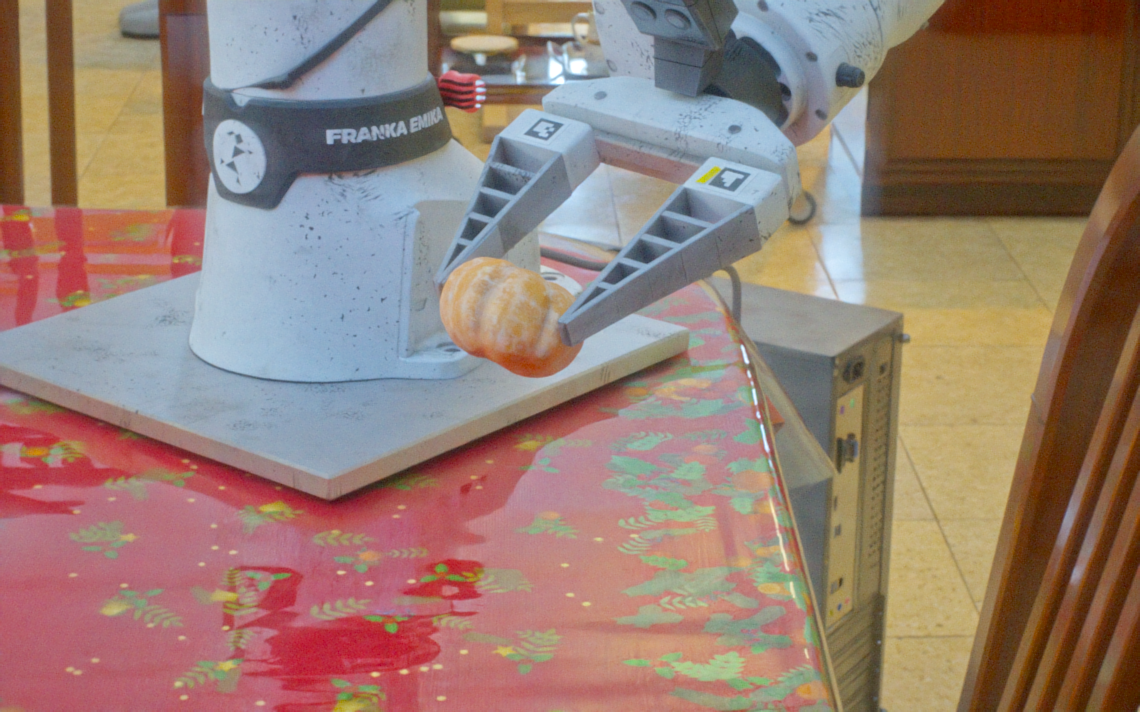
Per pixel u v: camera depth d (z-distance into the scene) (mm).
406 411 1169
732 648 966
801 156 4730
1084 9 4175
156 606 996
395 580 1023
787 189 1019
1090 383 916
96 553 1047
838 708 921
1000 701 894
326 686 931
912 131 4234
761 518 1083
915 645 2685
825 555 2237
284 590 1014
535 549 1057
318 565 1038
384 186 1197
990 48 4191
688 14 1010
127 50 5603
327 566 1038
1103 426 846
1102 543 813
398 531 1074
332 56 1170
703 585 1023
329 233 1195
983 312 3814
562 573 1033
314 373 1205
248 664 948
